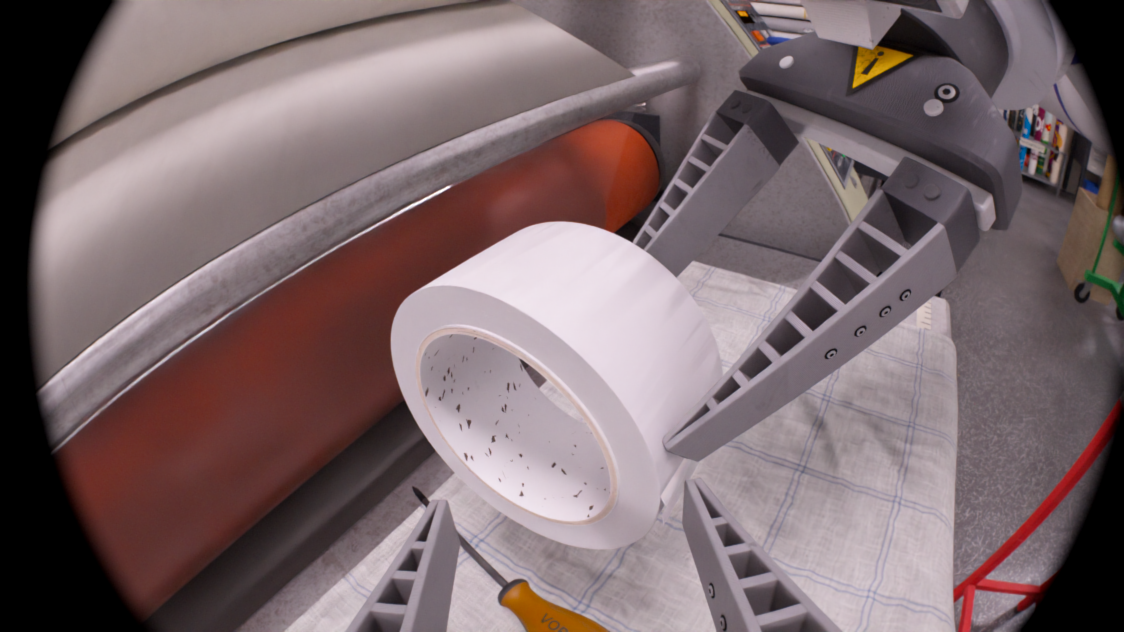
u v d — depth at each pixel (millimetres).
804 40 140
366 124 224
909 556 207
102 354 111
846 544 226
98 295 117
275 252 171
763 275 470
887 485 253
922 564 200
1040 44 81
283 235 173
